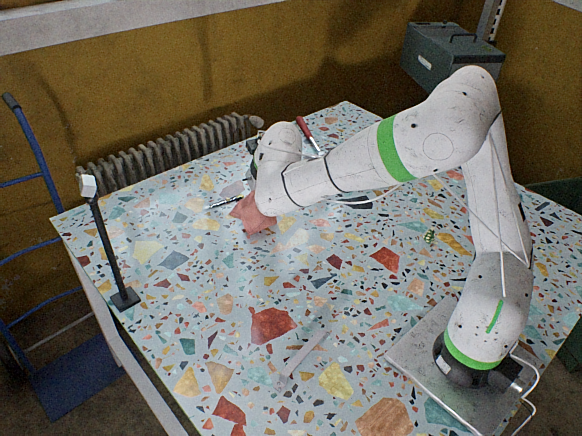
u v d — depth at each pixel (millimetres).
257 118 2122
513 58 2831
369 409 913
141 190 1465
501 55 2074
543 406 1812
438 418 903
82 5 1514
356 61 2727
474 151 679
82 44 1569
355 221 1391
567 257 1305
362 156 769
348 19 2477
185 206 1409
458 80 744
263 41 2140
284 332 1054
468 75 788
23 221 1761
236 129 2101
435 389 938
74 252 1226
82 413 1703
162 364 971
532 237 1370
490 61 2083
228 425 873
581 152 2439
